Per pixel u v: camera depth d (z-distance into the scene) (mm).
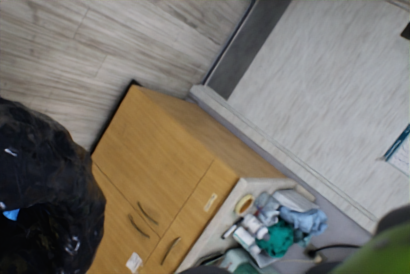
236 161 1808
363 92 2035
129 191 1924
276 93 2294
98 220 934
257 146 2243
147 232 1839
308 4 2243
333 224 1977
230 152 1893
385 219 54
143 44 2004
